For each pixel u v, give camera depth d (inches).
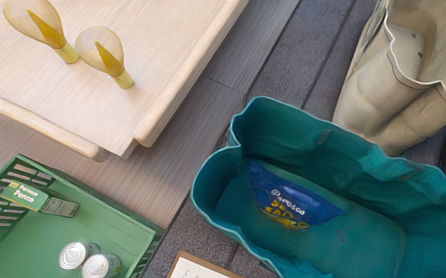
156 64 19.48
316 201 18.48
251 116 18.79
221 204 26.32
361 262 25.47
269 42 55.27
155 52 19.81
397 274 25.12
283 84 31.40
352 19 35.28
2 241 39.65
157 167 45.12
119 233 40.95
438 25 30.93
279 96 30.89
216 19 20.35
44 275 38.51
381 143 26.32
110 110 18.07
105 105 18.16
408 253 25.12
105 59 16.03
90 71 18.91
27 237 39.94
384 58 19.96
